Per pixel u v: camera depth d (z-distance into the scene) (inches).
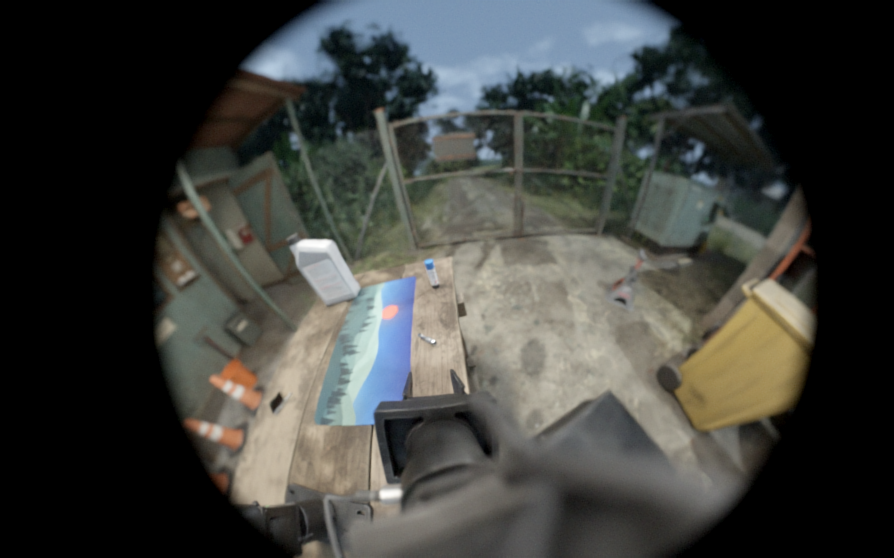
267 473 4.12
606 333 47.63
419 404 4.45
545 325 52.72
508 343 48.82
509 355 45.79
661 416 25.75
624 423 2.13
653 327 46.20
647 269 73.00
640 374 35.49
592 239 101.35
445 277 21.75
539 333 50.60
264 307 67.28
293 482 4.49
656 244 76.41
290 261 73.81
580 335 48.41
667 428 23.17
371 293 20.15
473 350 47.74
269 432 6.42
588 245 94.51
